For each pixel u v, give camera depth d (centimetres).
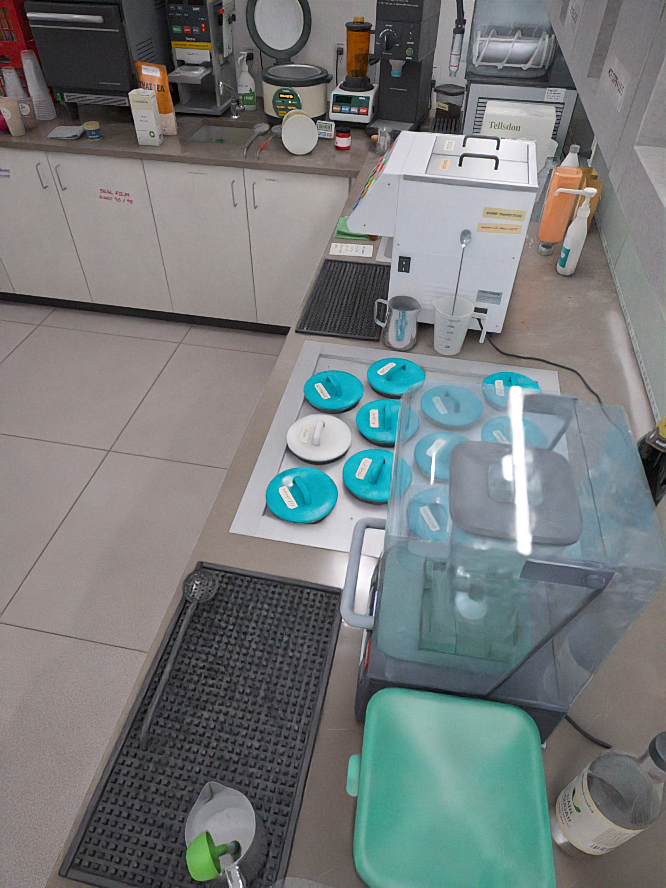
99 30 243.6
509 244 133.3
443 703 66.6
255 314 298.1
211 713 84.1
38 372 286.3
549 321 159.2
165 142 258.2
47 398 272.5
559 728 83.5
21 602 197.2
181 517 223.7
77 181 266.1
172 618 93.9
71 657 183.7
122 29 245.2
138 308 318.7
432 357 146.5
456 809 59.4
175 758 79.7
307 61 296.6
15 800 155.5
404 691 67.5
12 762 162.1
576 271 179.4
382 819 58.7
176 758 79.6
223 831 73.0
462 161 131.0
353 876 71.0
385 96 265.7
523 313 161.9
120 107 294.6
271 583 99.5
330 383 136.5
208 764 78.7
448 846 57.1
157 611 195.4
